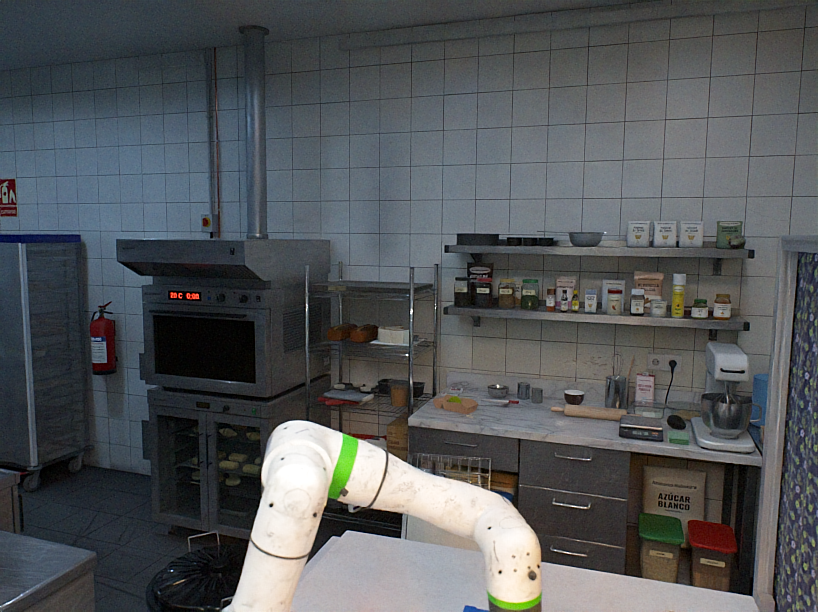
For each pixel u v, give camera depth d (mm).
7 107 4804
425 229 3781
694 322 3055
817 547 1447
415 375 3896
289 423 1225
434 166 3723
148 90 4354
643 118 3317
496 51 3537
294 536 1017
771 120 3122
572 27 3369
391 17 3533
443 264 3765
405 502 1239
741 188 3196
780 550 1724
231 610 1050
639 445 2813
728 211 3226
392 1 3290
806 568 1496
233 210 4219
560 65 3430
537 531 3023
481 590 1818
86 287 4717
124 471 4765
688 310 3209
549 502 2989
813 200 3096
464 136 3646
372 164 3853
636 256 3396
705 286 3297
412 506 1246
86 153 4591
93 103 4524
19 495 2520
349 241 3957
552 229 3531
